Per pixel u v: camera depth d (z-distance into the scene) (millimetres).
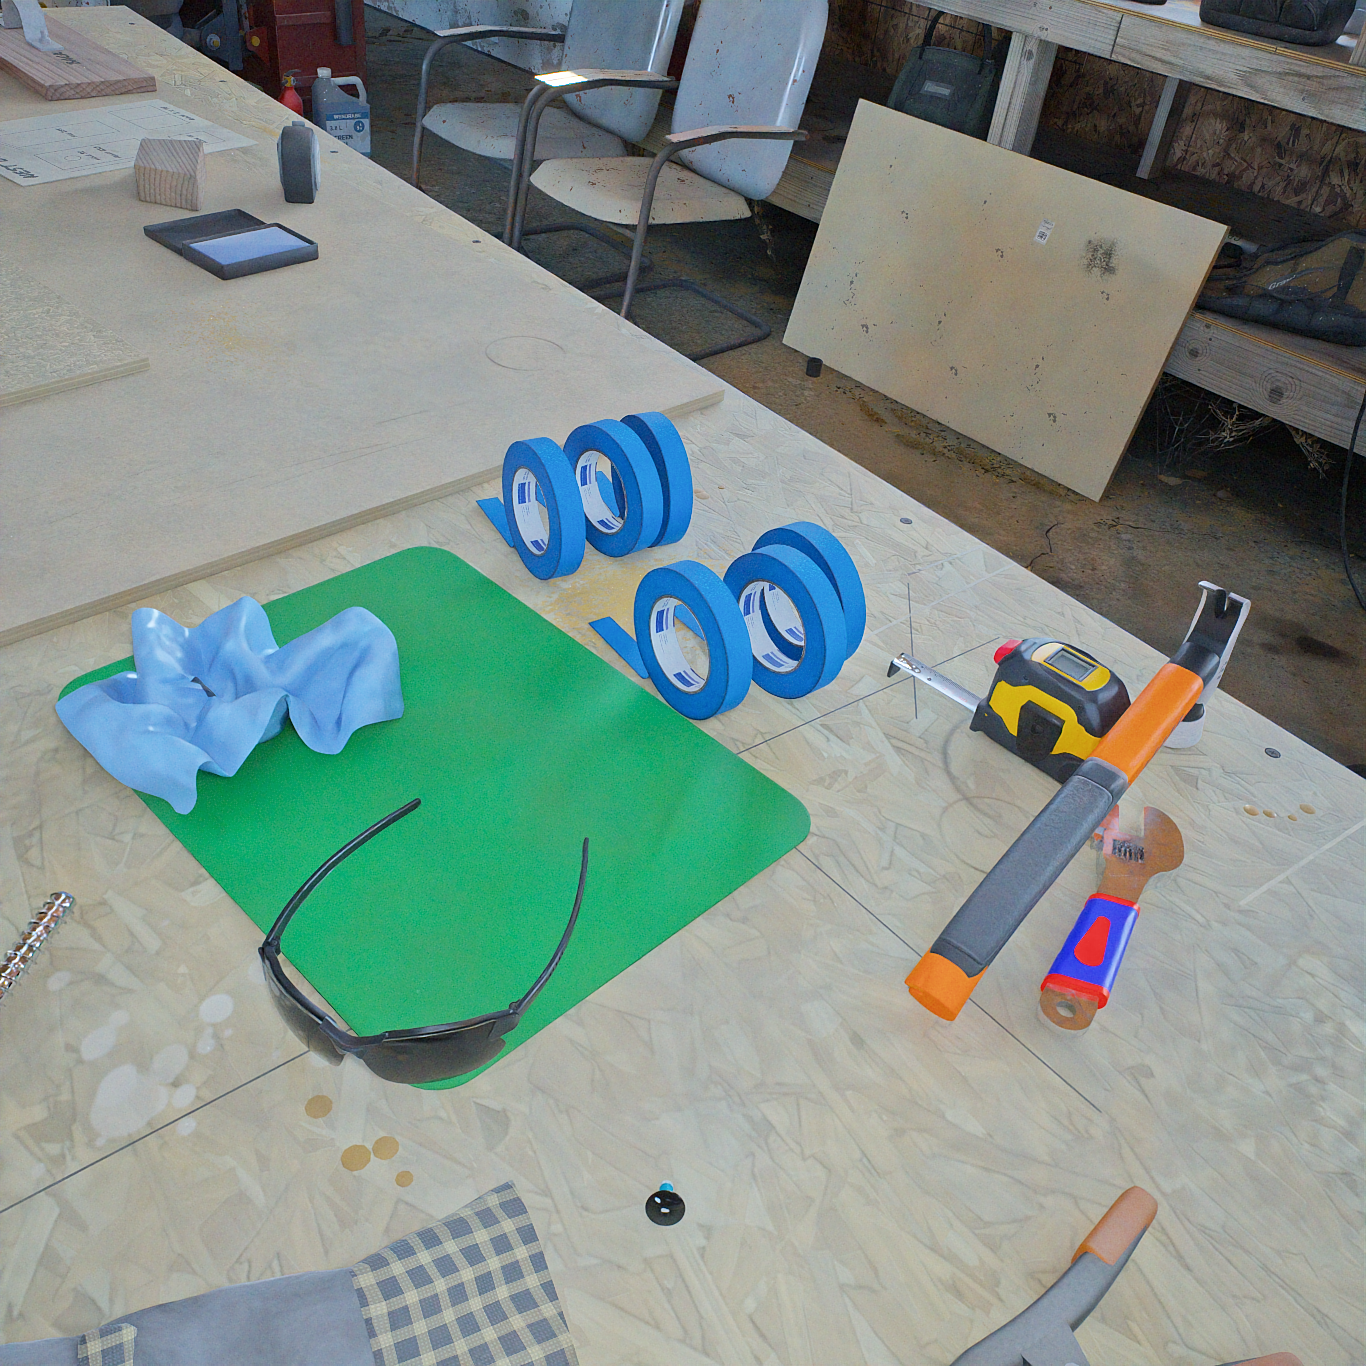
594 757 757
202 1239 513
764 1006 630
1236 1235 559
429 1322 472
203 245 1250
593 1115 573
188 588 853
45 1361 448
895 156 3300
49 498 899
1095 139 3965
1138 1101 608
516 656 826
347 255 1304
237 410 1026
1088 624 926
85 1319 485
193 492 924
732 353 3571
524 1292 489
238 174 1460
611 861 693
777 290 3976
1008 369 3185
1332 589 2881
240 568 877
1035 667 760
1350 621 2782
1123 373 2988
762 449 1089
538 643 839
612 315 1282
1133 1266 543
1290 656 2652
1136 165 3790
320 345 1134
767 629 857
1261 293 2781
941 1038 625
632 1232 532
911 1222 548
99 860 661
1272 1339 524
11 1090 556
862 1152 572
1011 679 772
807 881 699
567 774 743
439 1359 462
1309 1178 585
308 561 891
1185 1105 609
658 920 663
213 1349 459
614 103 3725
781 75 3268
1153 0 2791
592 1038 605
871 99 4101
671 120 3833
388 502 941
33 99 1596
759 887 692
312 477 957
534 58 5636
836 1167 565
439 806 713
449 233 1415
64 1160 533
